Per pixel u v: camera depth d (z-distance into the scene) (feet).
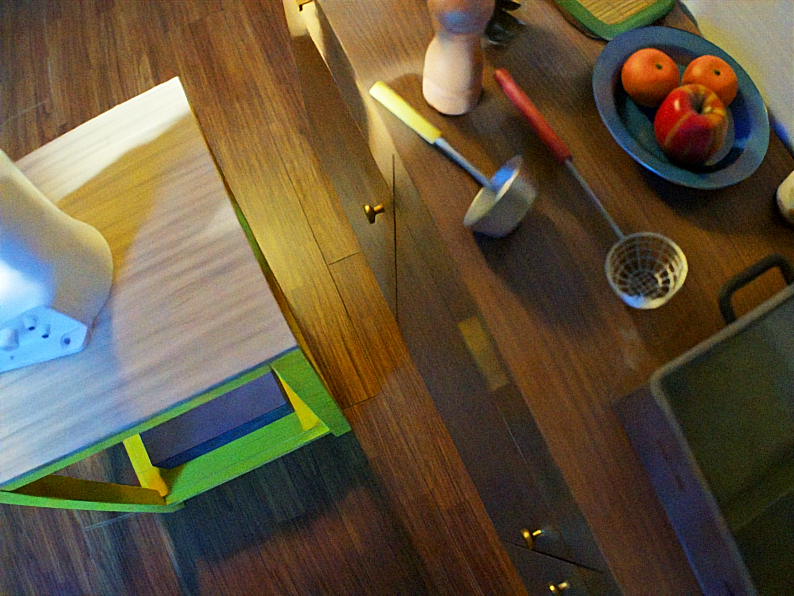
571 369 1.782
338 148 3.749
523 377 1.774
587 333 1.826
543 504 2.237
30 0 6.177
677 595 1.493
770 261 1.606
